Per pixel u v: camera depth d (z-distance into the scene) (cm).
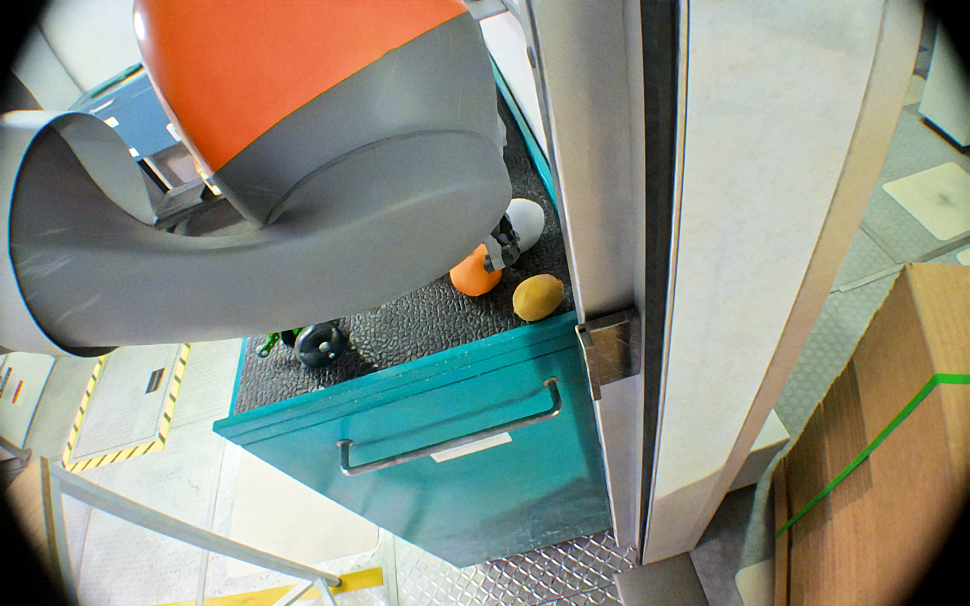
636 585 109.1
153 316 13.7
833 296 144.5
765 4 16.5
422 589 121.3
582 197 29.8
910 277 54.8
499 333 46.4
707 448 52.8
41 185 12.1
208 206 254.9
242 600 129.5
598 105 25.3
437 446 50.6
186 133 15.3
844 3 16.7
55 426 202.5
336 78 13.7
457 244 17.5
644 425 47.8
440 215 15.5
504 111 78.2
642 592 107.7
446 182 15.0
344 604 123.1
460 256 18.8
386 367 49.3
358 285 16.0
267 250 13.5
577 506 91.8
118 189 18.9
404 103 14.6
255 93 13.7
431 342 50.0
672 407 41.9
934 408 45.6
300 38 13.2
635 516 94.9
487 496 77.2
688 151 21.1
